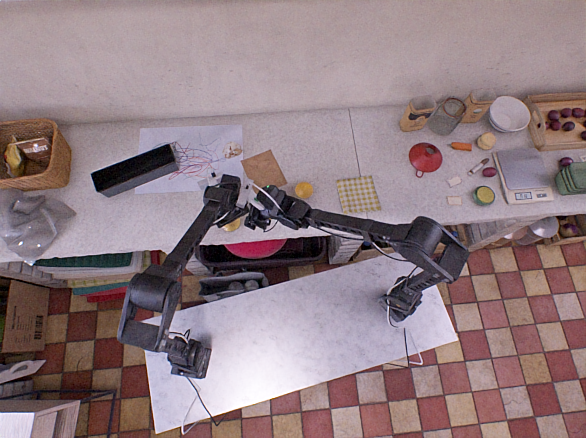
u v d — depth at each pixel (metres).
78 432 1.744
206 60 1.185
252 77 1.281
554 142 1.475
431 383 1.875
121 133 1.424
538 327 1.991
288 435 1.772
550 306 2.032
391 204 1.364
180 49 1.131
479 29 1.170
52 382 1.812
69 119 1.401
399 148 1.446
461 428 1.810
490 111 1.438
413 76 1.359
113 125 1.435
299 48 1.175
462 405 1.845
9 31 1.009
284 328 1.168
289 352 1.144
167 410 1.077
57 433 1.425
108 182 1.350
